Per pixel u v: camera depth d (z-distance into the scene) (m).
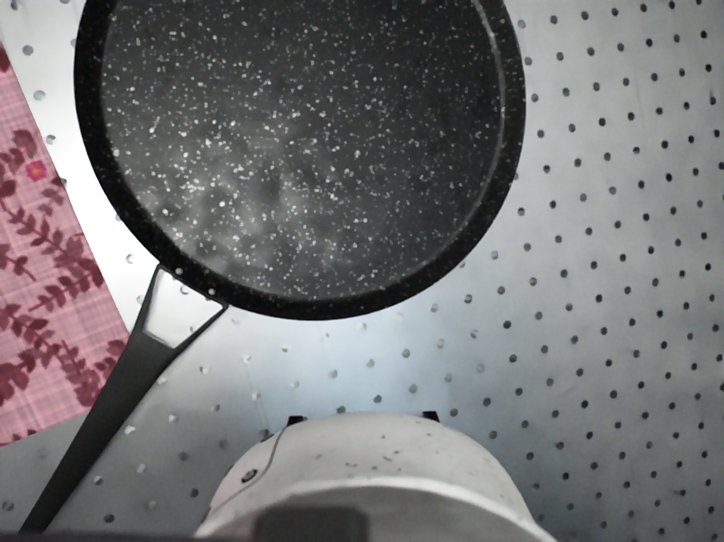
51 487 0.289
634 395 0.389
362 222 0.327
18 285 0.287
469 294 0.352
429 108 0.332
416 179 0.333
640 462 0.394
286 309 0.314
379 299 0.327
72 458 0.290
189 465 0.317
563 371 0.373
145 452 0.310
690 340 0.397
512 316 0.360
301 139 0.315
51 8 0.282
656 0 0.370
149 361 0.295
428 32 0.328
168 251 0.297
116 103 0.290
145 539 0.053
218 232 0.307
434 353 0.349
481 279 0.353
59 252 0.290
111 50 0.287
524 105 0.336
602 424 0.384
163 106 0.295
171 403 0.312
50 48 0.284
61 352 0.294
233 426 0.321
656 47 0.373
